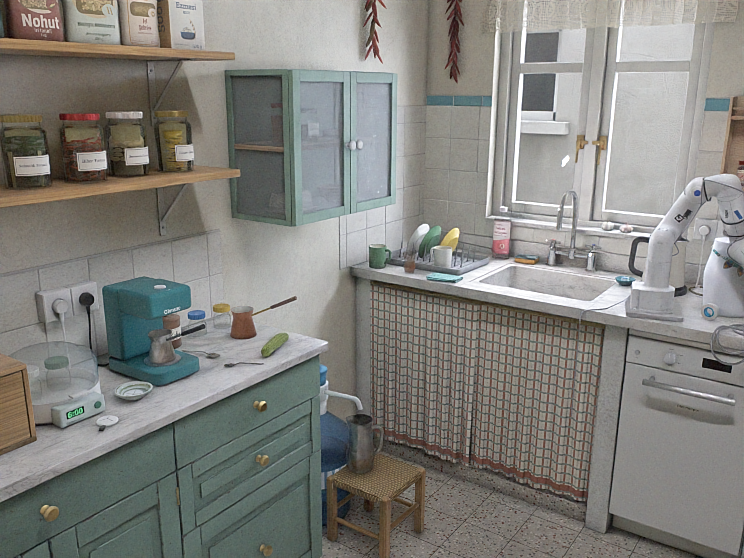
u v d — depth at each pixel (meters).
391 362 3.128
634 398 2.503
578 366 2.636
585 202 3.108
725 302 2.417
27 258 1.872
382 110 2.596
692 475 2.442
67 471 1.546
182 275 2.314
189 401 1.801
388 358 3.134
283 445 2.166
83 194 1.712
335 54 2.778
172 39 1.959
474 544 2.640
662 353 2.406
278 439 2.141
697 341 2.338
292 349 2.164
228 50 2.325
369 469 2.626
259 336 2.276
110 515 1.662
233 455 1.983
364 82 2.469
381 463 2.693
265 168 2.327
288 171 2.256
